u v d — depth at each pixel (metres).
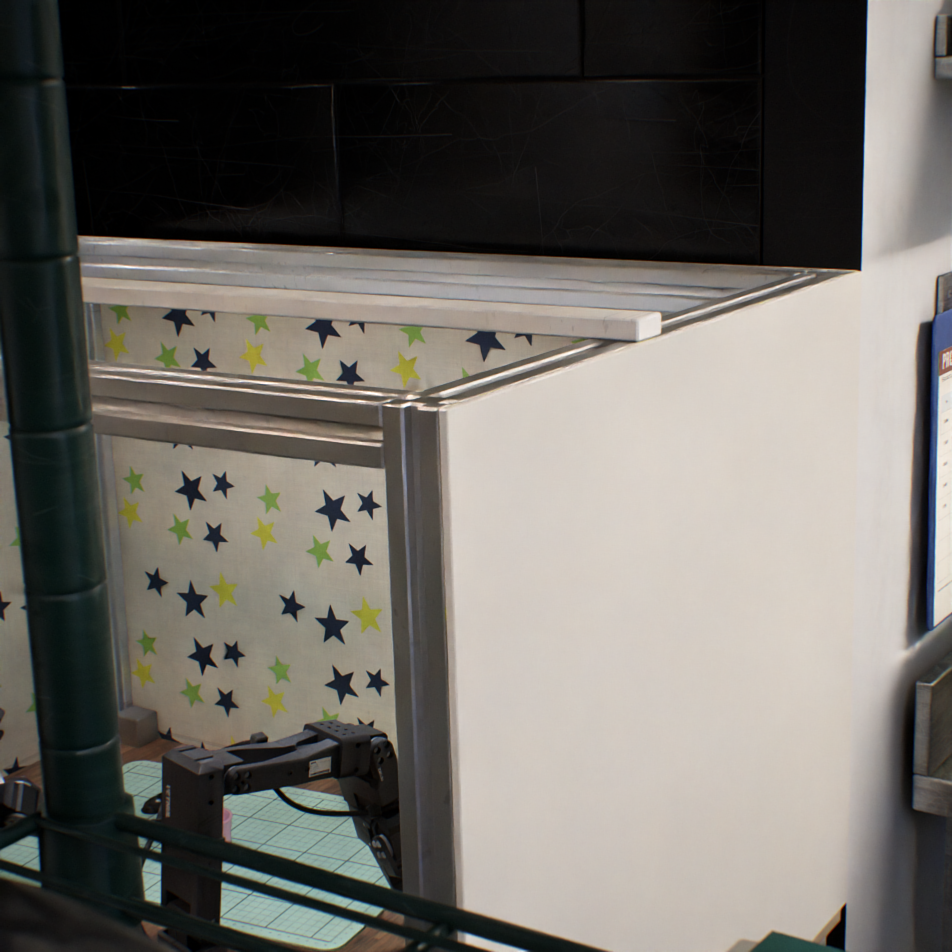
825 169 1.568
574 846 1.177
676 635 1.279
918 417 1.742
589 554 1.151
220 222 1.968
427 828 1.075
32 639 0.538
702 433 1.280
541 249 1.748
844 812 1.635
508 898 1.108
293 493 1.921
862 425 1.616
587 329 1.209
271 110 1.894
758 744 1.436
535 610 1.098
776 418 1.395
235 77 1.911
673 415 1.235
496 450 1.037
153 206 2.017
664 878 1.307
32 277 0.507
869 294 1.594
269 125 1.900
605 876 1.222
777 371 1.386
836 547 1.542
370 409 1.016
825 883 1.612
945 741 1.809
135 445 2.032
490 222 1.773
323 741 1.400
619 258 1.702
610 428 1.157
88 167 2.060
